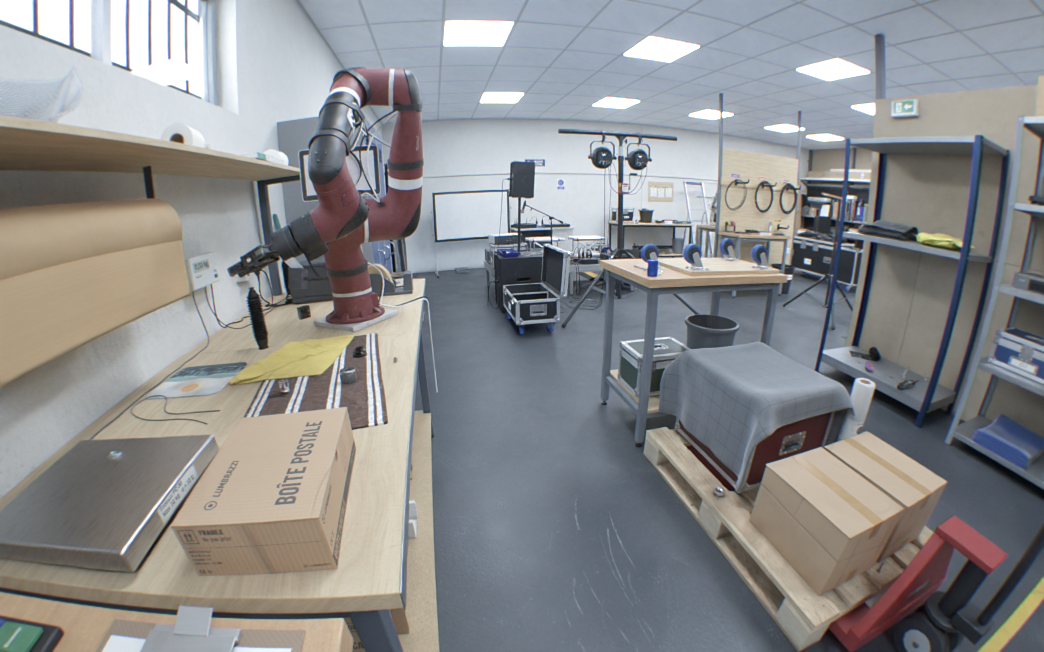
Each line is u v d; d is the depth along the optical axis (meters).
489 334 3.970
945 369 2.065
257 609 0.363
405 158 1.102
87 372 0.695
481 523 1.638
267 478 0.436
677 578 1.301
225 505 0.385
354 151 1.181
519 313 3.765
